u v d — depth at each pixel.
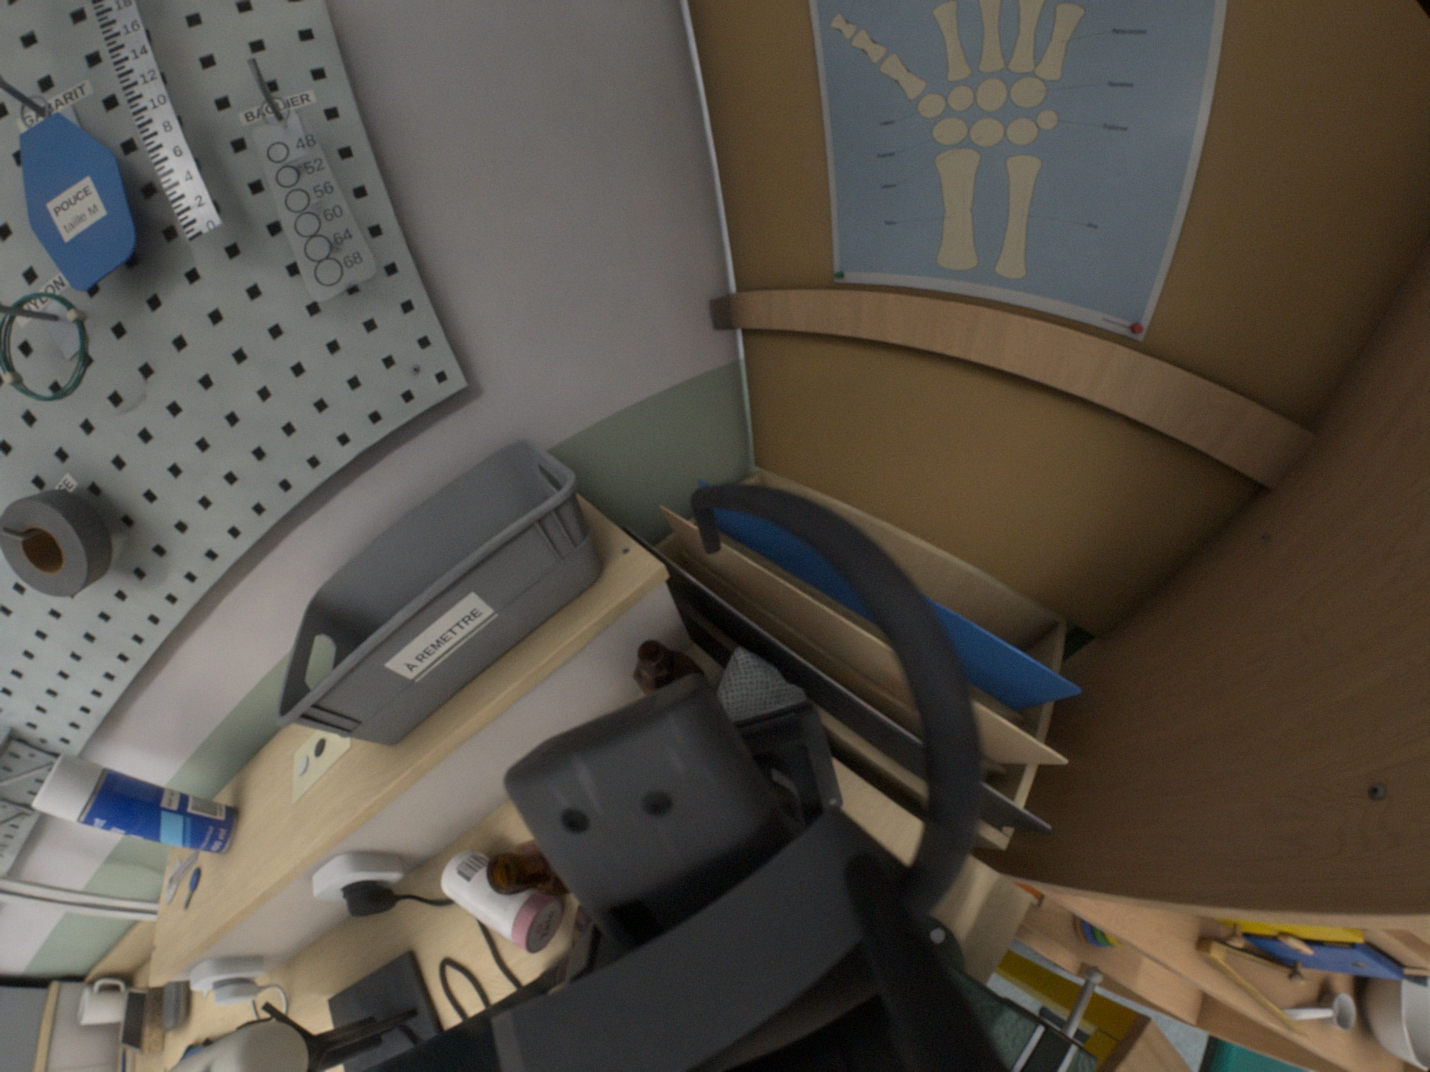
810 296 0.336
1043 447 0.240
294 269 0.091
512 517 0.327
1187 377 0.084
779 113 0.184
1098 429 0.180
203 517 0.089
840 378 0.405
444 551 0.282
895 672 0.291
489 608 0.197
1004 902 0.119
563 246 0.247
